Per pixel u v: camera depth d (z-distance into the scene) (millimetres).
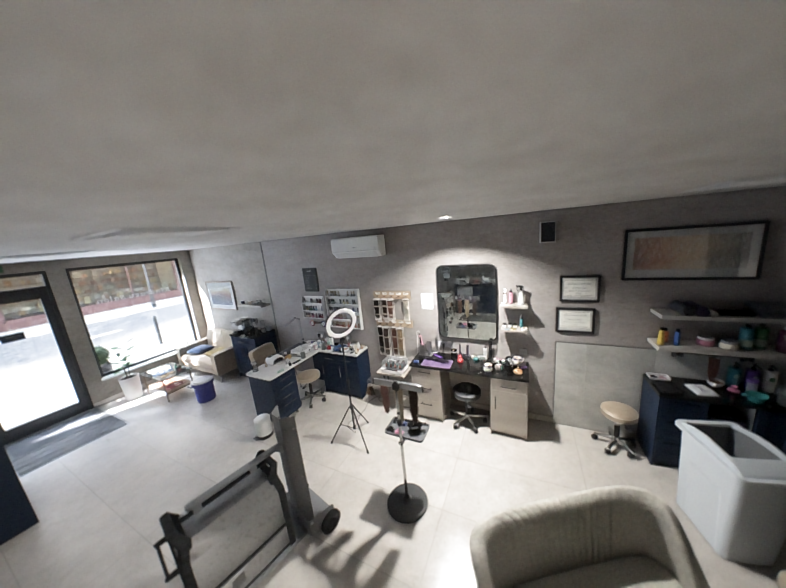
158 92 243
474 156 551
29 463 3246
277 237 3680
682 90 327
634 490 1574
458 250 3261
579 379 2993
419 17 186
